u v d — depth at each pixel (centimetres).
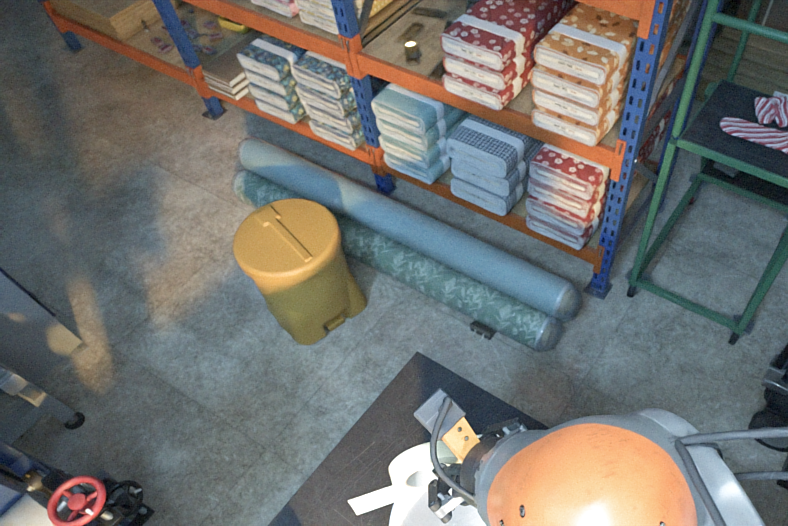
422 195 257.9
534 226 218.6
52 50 316.2
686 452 37.9
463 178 220.7
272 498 191.0
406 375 123.0
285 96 242.8
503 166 202.6
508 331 211.2
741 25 130.9
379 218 218.4
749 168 155.9
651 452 37.0
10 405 209.2
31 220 254.1
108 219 253.8
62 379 214.2
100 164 271.2
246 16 218.3
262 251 190.6
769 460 195.1
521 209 226.4
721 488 39.6
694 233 245.0
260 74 240.3
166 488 193.1
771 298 228.0
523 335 208.4
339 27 198.0
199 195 260.2
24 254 244.5
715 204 253.1
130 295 233.0
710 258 238.2
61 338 213.9
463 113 226.3
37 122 286.6
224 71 258.3
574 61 157.6
